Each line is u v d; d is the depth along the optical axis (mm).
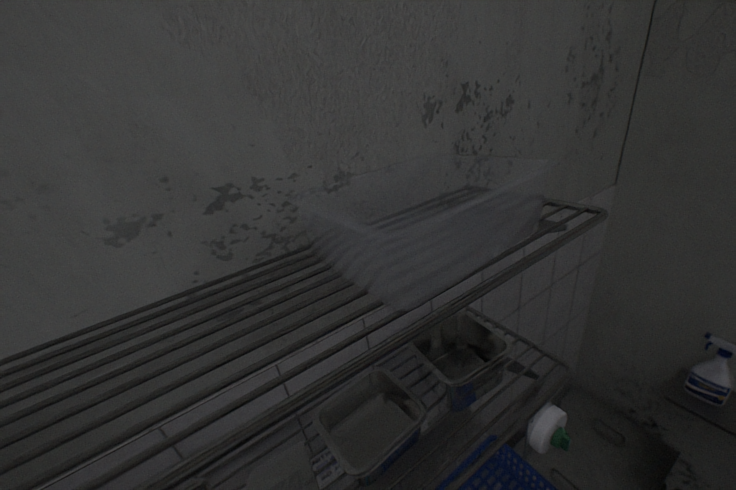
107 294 407
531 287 1068
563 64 787
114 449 472
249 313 368
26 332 374
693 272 1087
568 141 914
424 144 621
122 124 364
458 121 652
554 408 596
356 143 538
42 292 371
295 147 482
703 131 945
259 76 425
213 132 416
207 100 401
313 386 255
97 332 415
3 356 370
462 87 629
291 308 363
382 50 511
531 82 741
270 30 416
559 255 1111
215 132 417
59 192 352
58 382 311
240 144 439
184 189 418
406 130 586
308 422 617
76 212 365
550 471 1238
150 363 464
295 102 462
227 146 430
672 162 1030
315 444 713
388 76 531
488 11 605
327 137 506
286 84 447
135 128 371
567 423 1397
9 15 295
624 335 1369
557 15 718
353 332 668
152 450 225
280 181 486
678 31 914
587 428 1365
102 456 464
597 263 1344
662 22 936
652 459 1224
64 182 352
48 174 343
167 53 366
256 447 620
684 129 978
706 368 1061
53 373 402
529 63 716
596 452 1275
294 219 518
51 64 319
